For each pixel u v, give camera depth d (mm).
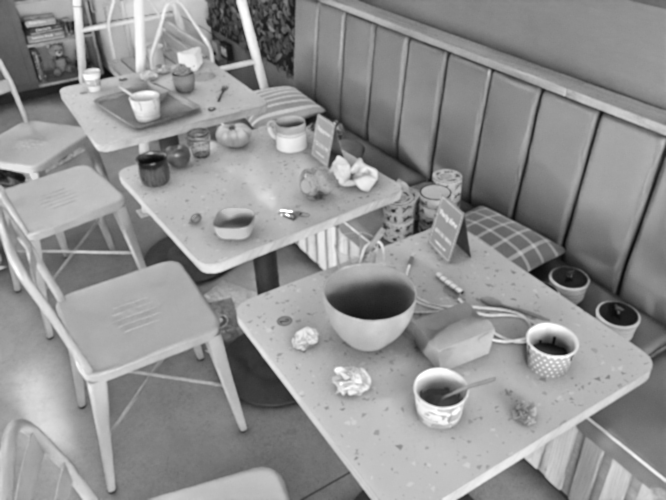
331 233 2432
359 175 1834
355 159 1972
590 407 1157
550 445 1742
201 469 1959
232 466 1965
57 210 2372
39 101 4447
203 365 2321
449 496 1023
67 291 2696
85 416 2141
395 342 1306
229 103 2364
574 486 1693
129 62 3625
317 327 1349
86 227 3102
